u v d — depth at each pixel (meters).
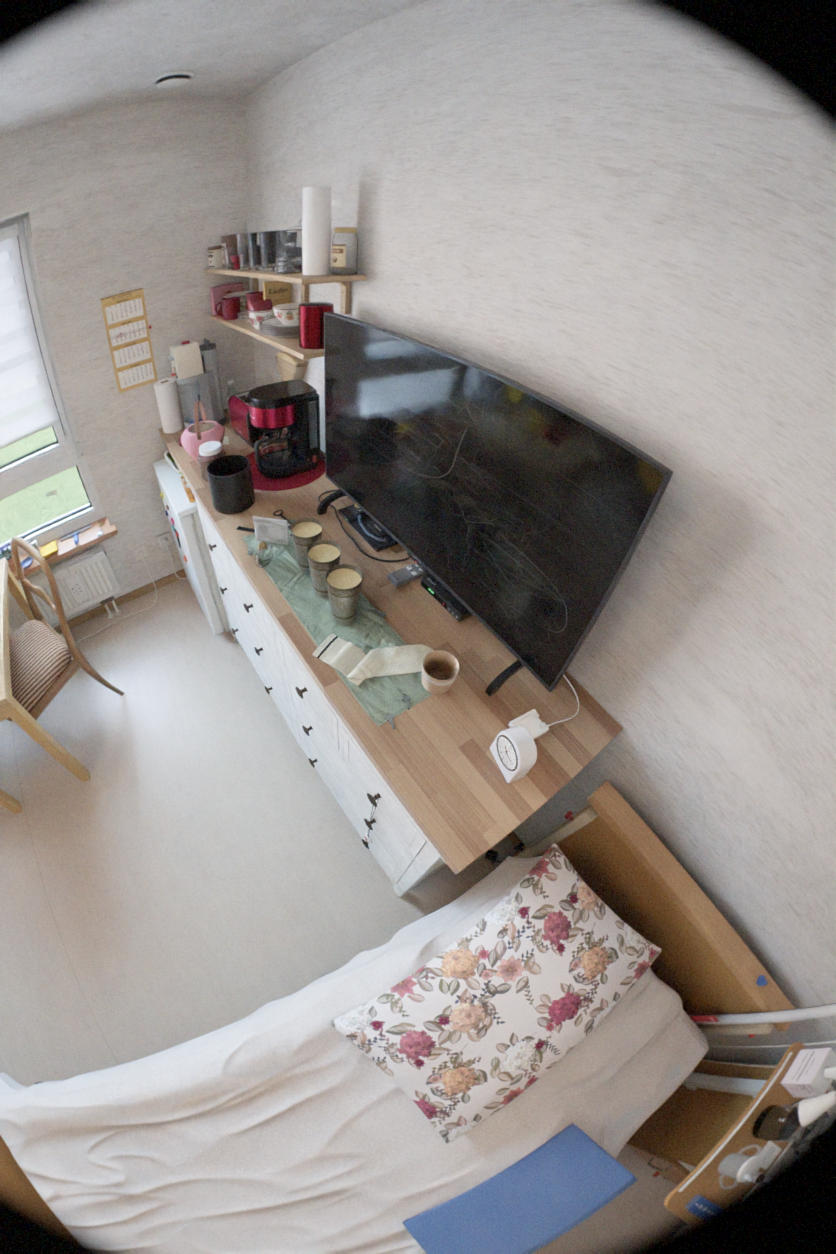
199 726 2.015
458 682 1.065
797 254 0.262
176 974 1.274
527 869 1.104
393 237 0.897
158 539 2.373
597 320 0.623
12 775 1.717
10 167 0.653
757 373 0.429
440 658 1.032
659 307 0.511
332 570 1.102
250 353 1.947
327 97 0.699
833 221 0.175
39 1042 0.917
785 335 0.356
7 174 0.669
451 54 0.394
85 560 2.065
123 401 1.740
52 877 1.440
